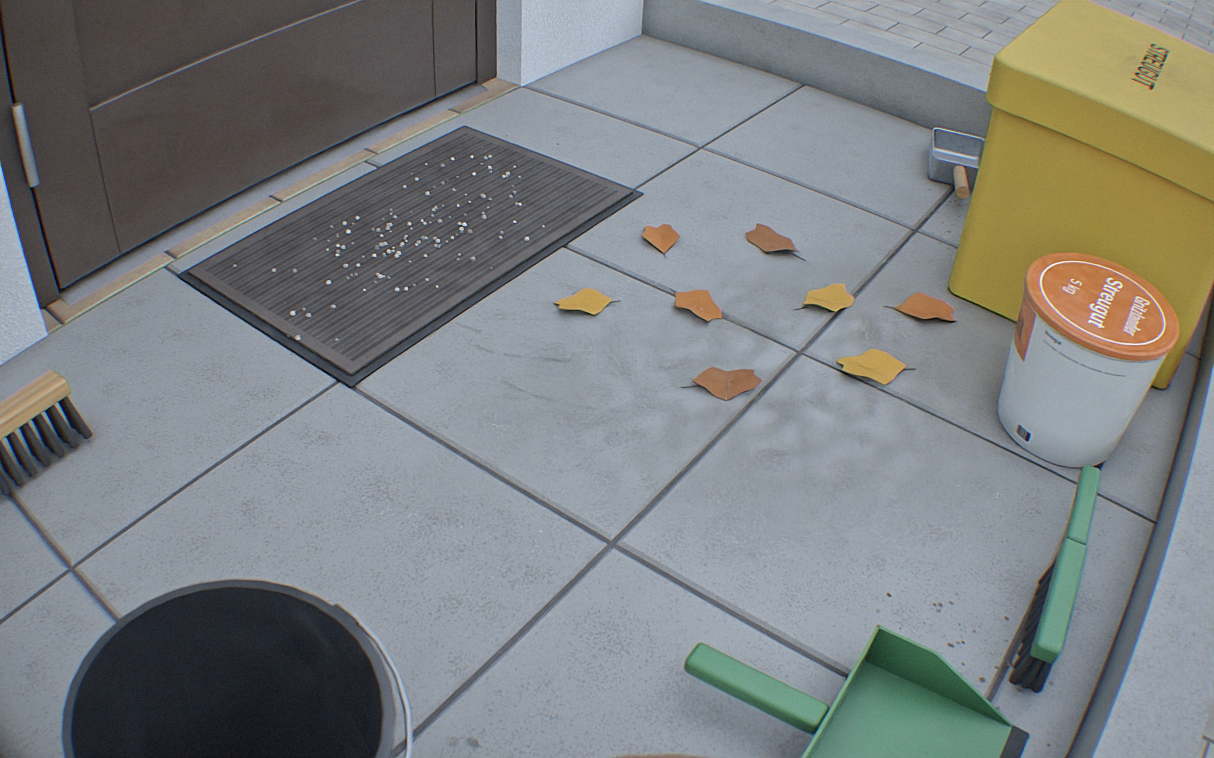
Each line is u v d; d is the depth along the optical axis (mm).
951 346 1265
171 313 1257
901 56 1800
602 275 1356
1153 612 782
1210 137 1027
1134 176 1096
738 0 1996
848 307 1323
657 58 1992
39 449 1000
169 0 1232
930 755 796
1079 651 883
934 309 1325
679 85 1884
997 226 1260
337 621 649
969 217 1286
